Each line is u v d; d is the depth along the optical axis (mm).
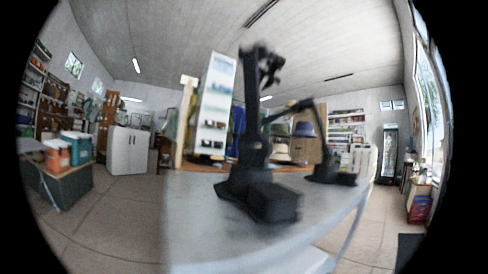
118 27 1972
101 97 4365
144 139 2350
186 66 4495
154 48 3275
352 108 4001
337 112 4396
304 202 315
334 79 3716
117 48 2866
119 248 461
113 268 256
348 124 4116
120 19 1726
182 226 173
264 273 402
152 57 3775
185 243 134
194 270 89
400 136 2073
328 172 538
